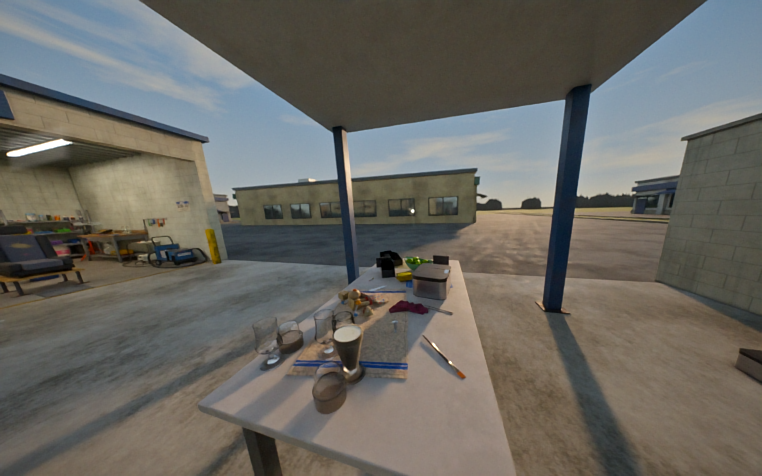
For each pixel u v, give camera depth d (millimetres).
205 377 1263
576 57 1265
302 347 695
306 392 520
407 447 392
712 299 2079
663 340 1481
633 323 1704
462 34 1075
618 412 977
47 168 5141
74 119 2770
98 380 1264
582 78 1475
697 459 789
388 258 1559
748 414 950
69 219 5354
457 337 725
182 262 4524
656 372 1202
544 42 1143
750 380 1130
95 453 869
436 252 4799
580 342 1486
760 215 1765
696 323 1678
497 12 960
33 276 2845
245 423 454
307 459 826
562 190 1736
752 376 1149
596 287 2475
